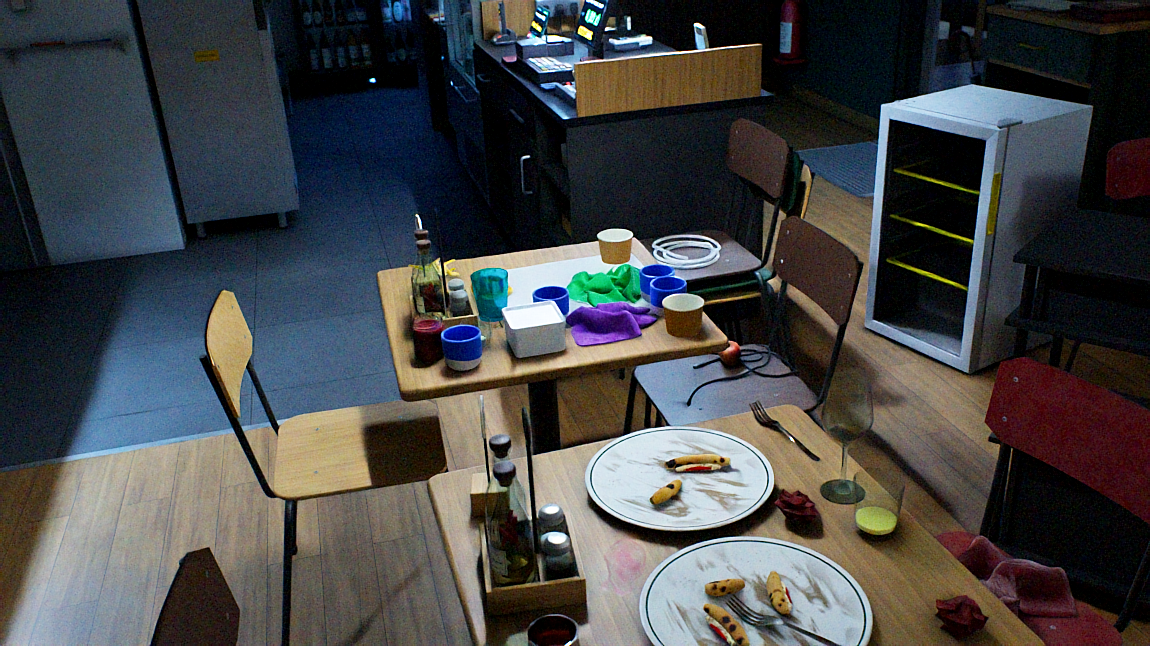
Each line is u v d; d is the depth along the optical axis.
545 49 4.022
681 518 1.599
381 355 3.919
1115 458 1.769
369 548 2.824
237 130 5.053
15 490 3.188
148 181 4.965
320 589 2.676
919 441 3.179
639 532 1.583
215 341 2.224
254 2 4.847
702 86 3.407
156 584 2.732
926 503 2.885
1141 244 2.296
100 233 5.002
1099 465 1.797
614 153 3.419
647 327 2.255
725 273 3.097
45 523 3.017
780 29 7.147
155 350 4.063
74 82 4.713
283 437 2.506
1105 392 1.778
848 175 5.675
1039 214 3.425
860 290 4.251
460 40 5.311
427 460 2.381
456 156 6.466
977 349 3.506
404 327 2.320
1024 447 1.924
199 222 5.211
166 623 1.362
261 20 4.885
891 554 1.506
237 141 5.074
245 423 3.494
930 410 3.345
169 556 2.840
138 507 3.066
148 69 4.944
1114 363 3.574
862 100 6.565
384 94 8.275
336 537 2.877
